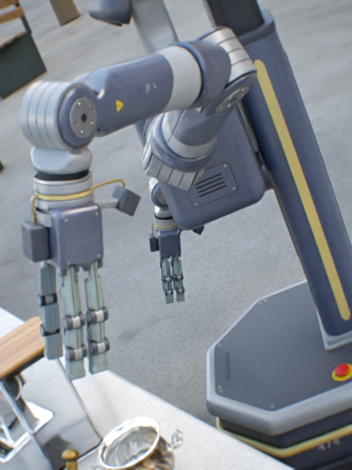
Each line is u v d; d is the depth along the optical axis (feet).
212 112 3.418
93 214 2.646
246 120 4.991
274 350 5.808
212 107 3.356
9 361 3.838
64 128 2.535
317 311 5.943
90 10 4.845
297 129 4.904
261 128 4.919
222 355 6.052
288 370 5.528
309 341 5.709
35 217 2.685
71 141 2.571
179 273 6.243
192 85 3.044
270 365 5.673
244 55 3.352
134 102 2.786
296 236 5.230
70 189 2.622
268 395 5.388
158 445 3.447
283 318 6.115
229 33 3.358
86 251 2.662
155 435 3.623
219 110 3.449
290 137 4.923
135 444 3.675
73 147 2.595
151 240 6.198
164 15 4.865
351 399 5.061
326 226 5.160
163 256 6.171
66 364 2.760
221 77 3.203
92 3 4.792
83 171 2.659
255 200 4.888
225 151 4.747
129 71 2.806
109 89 2.686
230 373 5.806
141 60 2.906
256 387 5.525
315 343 5.655
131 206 2.859
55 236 2.624
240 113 4.917
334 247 5.220
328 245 5.215
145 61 2.905
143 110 2.853
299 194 5.075
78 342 2.722
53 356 2.935
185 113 3.732
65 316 2.691
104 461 3.452
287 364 5.593
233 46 3.328
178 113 3.789
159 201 6.018
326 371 5.326
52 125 2.526
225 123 4.678
